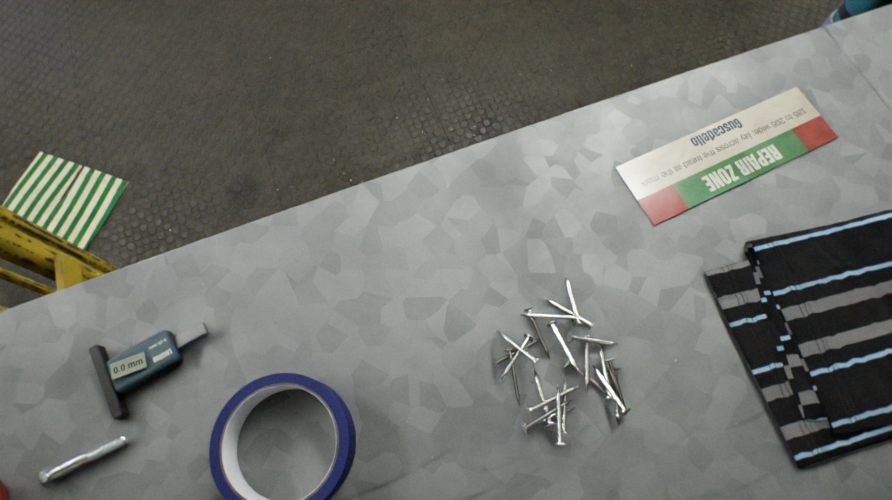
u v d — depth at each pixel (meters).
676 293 0.405
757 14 1.659
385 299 0.404
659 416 0.373
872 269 0.399
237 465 0.359
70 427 0.371
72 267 0.817
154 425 0.372
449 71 1.580
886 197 0.434
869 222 0.405
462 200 0.434
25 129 1.519
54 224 1.406
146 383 0.382
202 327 0.388
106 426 0.372
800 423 0.366
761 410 0.374
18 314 0.401
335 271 0.413
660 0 1.679
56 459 0.363
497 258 0.416
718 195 0.435
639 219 0.427
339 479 0.337
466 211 0.430
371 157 1.476
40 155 1.484
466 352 0.390
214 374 0.385
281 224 0.427
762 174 0.442
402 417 0.374
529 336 0.386
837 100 0.468
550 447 0.366
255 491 0.357
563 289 0.407
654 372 0.384
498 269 0.413
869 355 0.378
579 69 1.581
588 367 0.379
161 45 1.624
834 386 0.370
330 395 0.354
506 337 0.388
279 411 0.375
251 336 0.395
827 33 0.497
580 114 0.463
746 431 0.369
